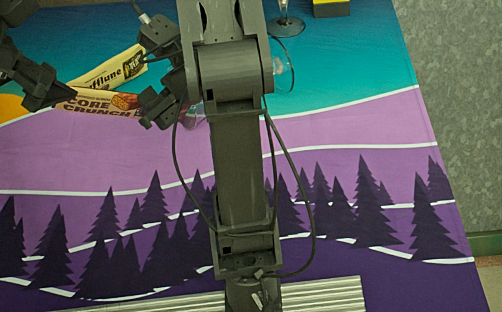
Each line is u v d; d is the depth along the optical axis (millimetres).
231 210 1116
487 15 2167
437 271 1293
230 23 1016
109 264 1321
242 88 975
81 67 1720
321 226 1369
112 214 1402
